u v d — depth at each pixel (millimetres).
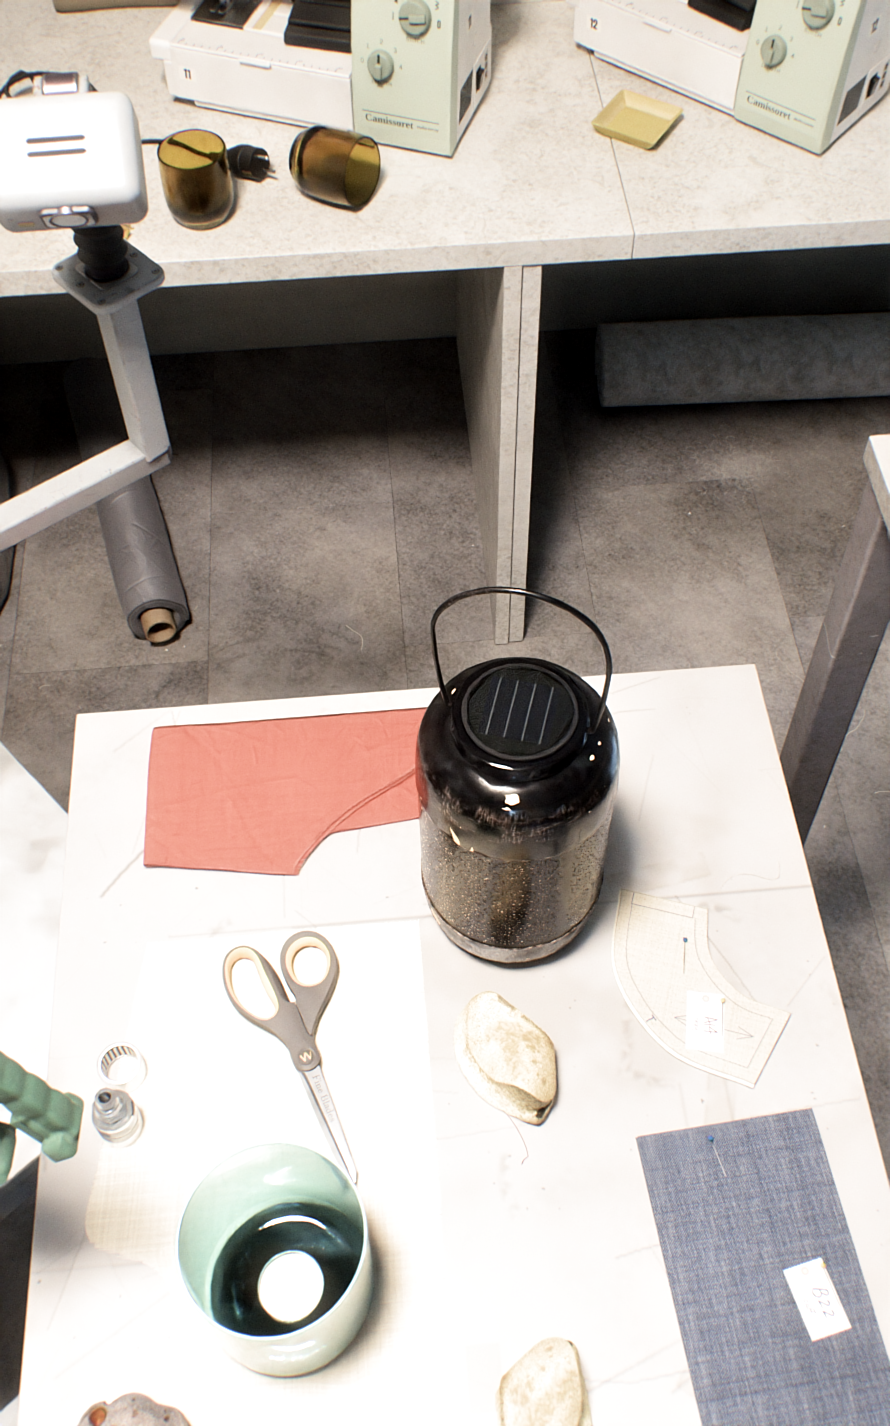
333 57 1667
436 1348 938
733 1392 919
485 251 1616
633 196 1655
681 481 2414
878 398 2529
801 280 2592
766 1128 1018
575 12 1780
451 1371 929
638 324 2456
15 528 1077
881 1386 920
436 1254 972
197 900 1129
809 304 2639
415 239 1610
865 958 1906
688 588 2278
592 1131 1022
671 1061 1052
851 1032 1846
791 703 2147
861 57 1635
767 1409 913
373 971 1093
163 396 2538
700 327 2445
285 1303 954
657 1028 1062
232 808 1168
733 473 2424
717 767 1200
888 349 2432
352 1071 1047
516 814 911
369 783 1181
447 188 1665
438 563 2310
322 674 2181
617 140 1719
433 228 1622
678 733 1220
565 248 1623
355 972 1092
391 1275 964
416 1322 947
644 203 1647
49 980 1185
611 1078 1044
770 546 2329
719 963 1097
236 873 1143
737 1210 985
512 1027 1030
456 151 1707
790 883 1137
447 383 2555
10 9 1894
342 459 2446
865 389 2470
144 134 1729
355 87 1652
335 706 1238
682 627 2232
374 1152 1012
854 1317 945
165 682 2173
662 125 1728
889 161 1693
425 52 1597
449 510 2377
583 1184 1000
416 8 1557
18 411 2517
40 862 1249
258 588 2280
